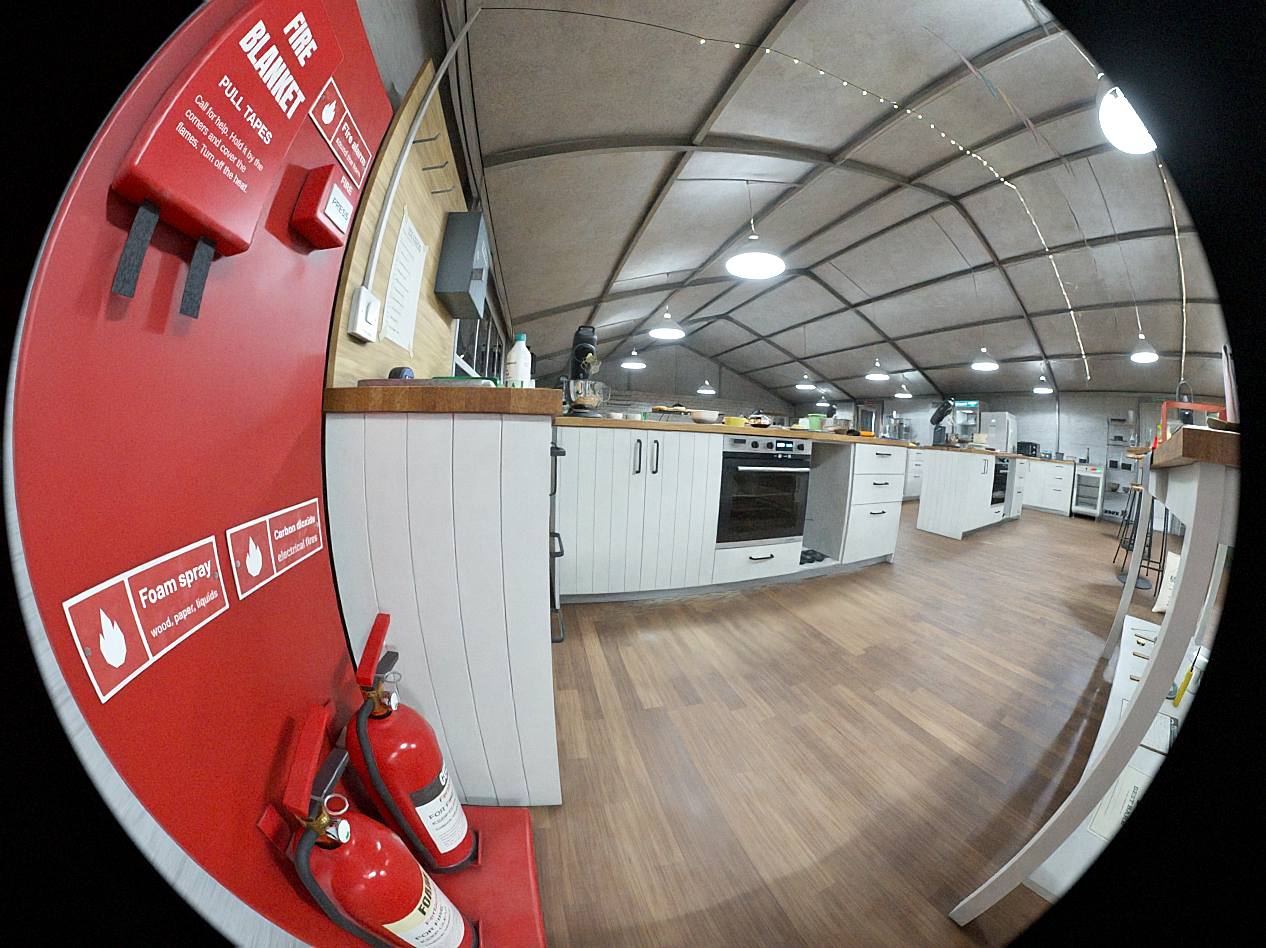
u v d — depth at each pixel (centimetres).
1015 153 105.1
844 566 218.7
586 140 144.5
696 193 228.9
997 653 89.9
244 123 9.4
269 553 28.8
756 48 81.7
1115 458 214.7
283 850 10.9
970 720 62.9
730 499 185.4
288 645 29.4
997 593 142.3
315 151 24.2
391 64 38.9
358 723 29.3
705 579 186.1
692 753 80.2
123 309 6.6
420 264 78.8
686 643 142.2
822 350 762.1
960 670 89.9
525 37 68.2
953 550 235.9
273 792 15.8
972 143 120.4
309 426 39.0
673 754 80.2
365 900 10.1
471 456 52.5
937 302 403.7
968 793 37.2
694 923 28.6
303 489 37.7
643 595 185.5
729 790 65.3
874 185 223.6
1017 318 299.9
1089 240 108.2
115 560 7.0
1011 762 37.3
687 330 931.6
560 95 106.6
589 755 79.3
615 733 89.0
